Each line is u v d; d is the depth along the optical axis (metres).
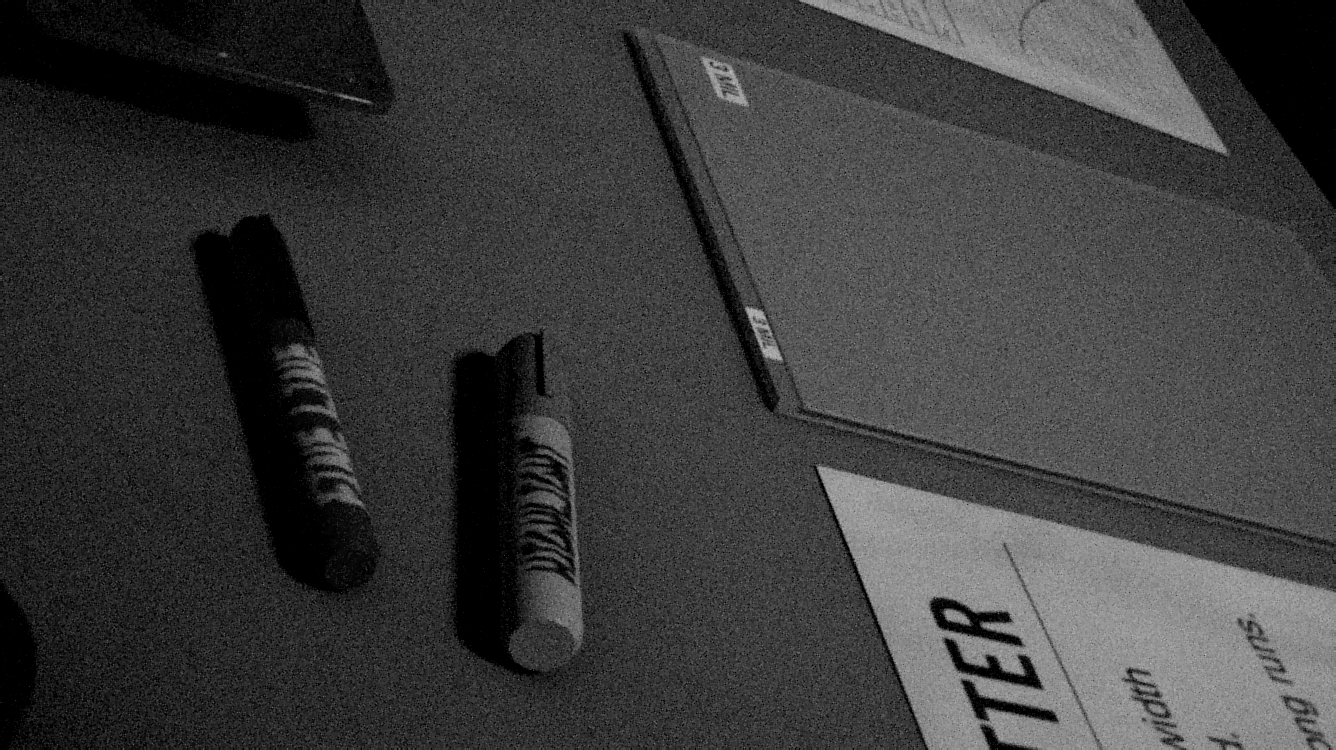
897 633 0.651
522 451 0.617
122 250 0.647
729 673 0.607
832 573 0.664
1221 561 0.762
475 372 0.671
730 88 0.888
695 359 0.728
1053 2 1.138
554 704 0.569
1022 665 0.664
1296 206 1.054
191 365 0.618
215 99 0.716
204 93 0.713
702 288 0.766
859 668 0.632
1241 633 0.729
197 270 0.655
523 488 0.603
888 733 0.614
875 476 0.716
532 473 0.607
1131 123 1.052
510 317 0.703
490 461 0.639
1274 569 0.773
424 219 0.728
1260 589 0.757
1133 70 1.107
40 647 0.513
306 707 0.532
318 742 0.525
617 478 0.658
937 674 0.644
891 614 0.658
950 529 0.708
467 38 0.843
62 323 0.610
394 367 0.656
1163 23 1.186
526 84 0.833
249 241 0.649
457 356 0.674
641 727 0.575
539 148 0.798
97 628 0.525
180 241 0.663
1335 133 4.234
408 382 0.653
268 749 0.517
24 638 0.484
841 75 0.958
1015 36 1.078
